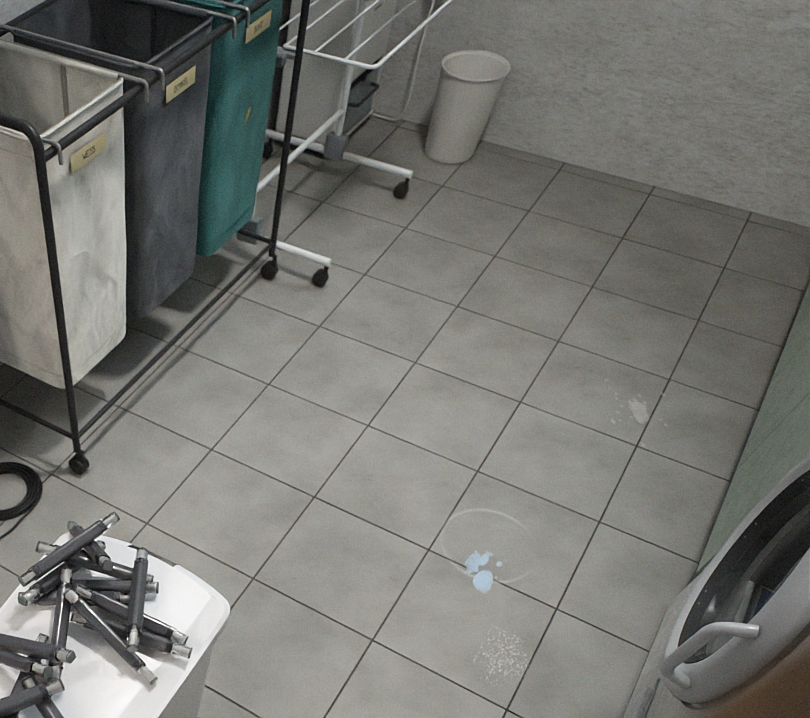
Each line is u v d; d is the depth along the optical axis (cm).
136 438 193.3
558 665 154.2
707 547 154.3
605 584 164.2
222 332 214.3
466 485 180.6
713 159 231.8
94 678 84.5
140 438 193.2
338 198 248.3
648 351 203.2
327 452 188.1
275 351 209.1
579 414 191.7
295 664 156.7
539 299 216.6
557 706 149.4
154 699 84.0
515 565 167.8
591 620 159.5
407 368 203.3
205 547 173.8
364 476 183.4
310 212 244.6
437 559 169.4
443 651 156.9
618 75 230.7
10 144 129.7
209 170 180.6
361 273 226.6
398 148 263.5
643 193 243.0
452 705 150.4
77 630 88.2
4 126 123.2
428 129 269.6
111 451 191.2
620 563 166.9
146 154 153.5
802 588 93.4
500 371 201.3
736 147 226.8
